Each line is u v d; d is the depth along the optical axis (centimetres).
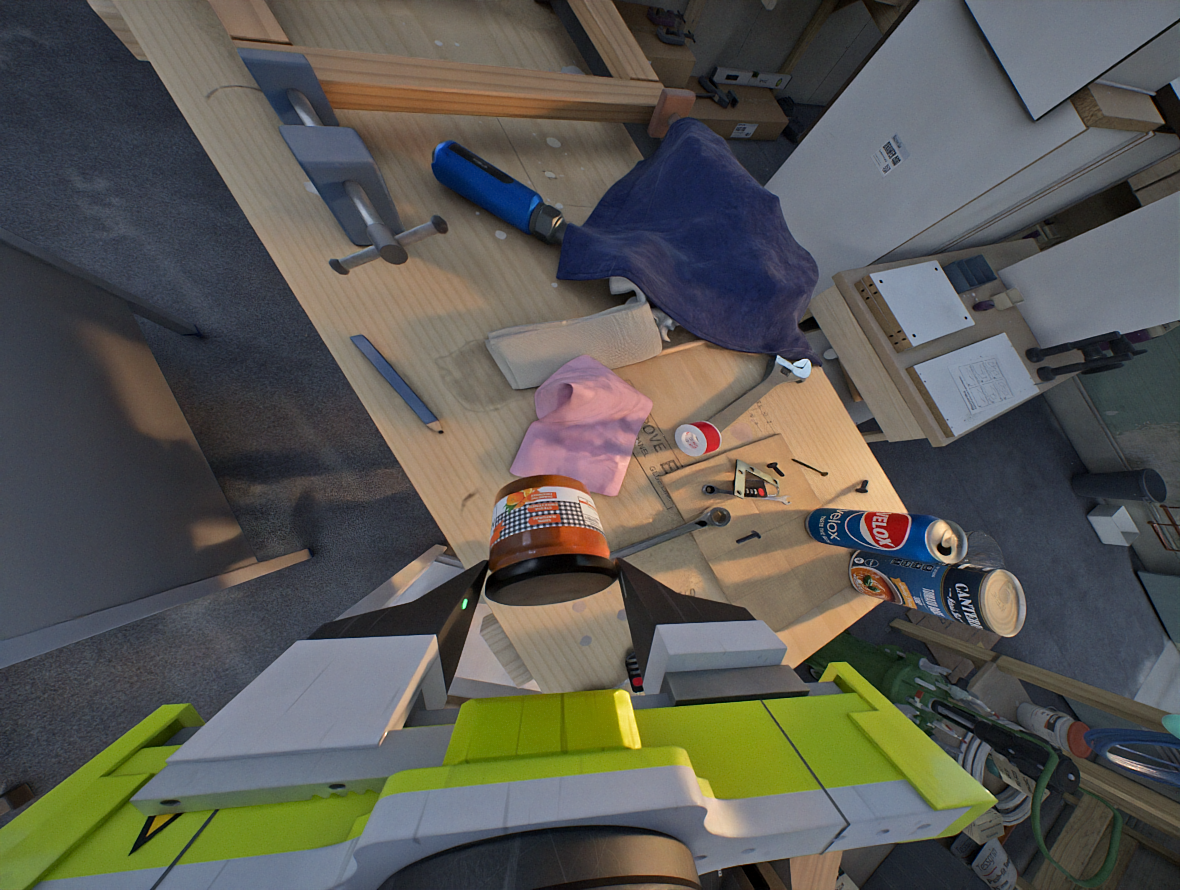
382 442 92.3
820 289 102.8
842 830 5.4
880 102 72.8
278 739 5.6
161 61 26.6
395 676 6.9
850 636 109.8
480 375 30.0
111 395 55.2
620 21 35.1
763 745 6.5
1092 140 62.3
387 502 90.2
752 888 33.5
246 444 83.1
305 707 6.2
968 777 6.0
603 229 36.4
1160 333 144.1
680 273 34.1
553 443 30.1
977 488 170.9
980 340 93.7
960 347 90.0
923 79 66.5
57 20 86.3
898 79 69.1
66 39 86.2
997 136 62.8
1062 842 127.2
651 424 34.4
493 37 36.8
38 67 83.4
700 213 34.3
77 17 87.7
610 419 31.3
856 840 5.8
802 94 176.9
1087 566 189.6
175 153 89.2
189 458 63.2
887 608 138.2
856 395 119.0
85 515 44.2
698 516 33.3
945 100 65.6
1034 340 103.3
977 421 83.4
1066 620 174.6
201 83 27.2
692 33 130.2
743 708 7.3
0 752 63.6
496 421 29.7
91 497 45.8
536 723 5.3
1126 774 153.8
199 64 27.4
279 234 27.0
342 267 23.7
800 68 162.1
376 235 22.6
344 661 7.3
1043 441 198.4
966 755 93.2
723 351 39.1
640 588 11.5
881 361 82.8
